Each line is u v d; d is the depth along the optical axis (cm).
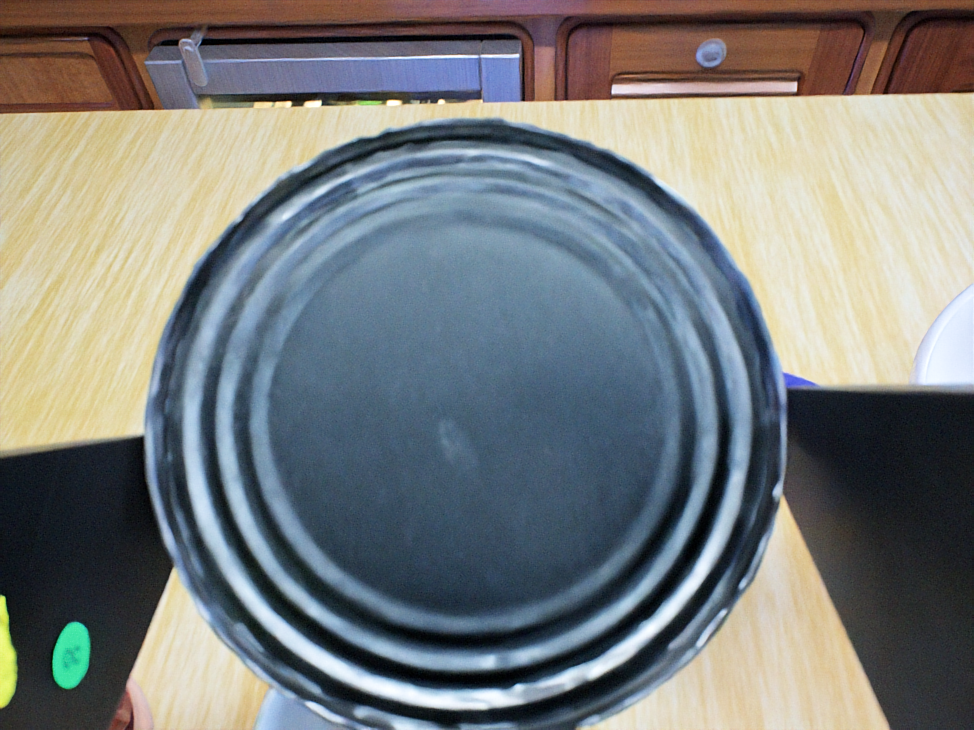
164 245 50.5
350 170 11.0
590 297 10.7
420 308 10.6
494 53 76.1
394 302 10.6
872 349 41.6
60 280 48.8
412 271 10.7
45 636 7.6
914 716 7.3
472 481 10.1
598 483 10.1
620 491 10.0
